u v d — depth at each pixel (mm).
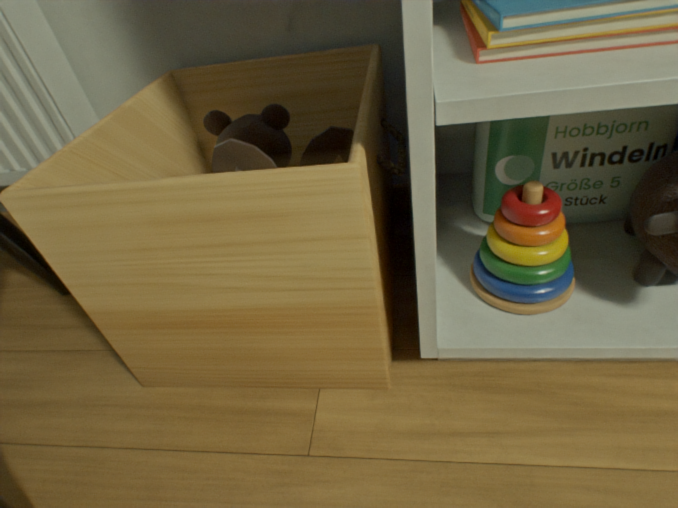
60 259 421
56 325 681
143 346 501
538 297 449
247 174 339
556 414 455
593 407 455
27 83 620
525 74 312
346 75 620
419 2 250
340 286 404
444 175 720
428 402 487
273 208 354
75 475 479
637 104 283
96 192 363
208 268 407
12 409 563
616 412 447
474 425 458
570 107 289
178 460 475
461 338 455
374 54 556
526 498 397
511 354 443
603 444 425
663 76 274
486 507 396
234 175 341
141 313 462
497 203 569
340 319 434
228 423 502
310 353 476
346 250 375
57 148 680
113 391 563
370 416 483
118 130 522
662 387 461
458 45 394
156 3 615
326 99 646
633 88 277
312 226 362
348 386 509
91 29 648
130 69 681
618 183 526
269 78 635
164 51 657
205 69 636
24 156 697
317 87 635
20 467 496
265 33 625
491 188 561
